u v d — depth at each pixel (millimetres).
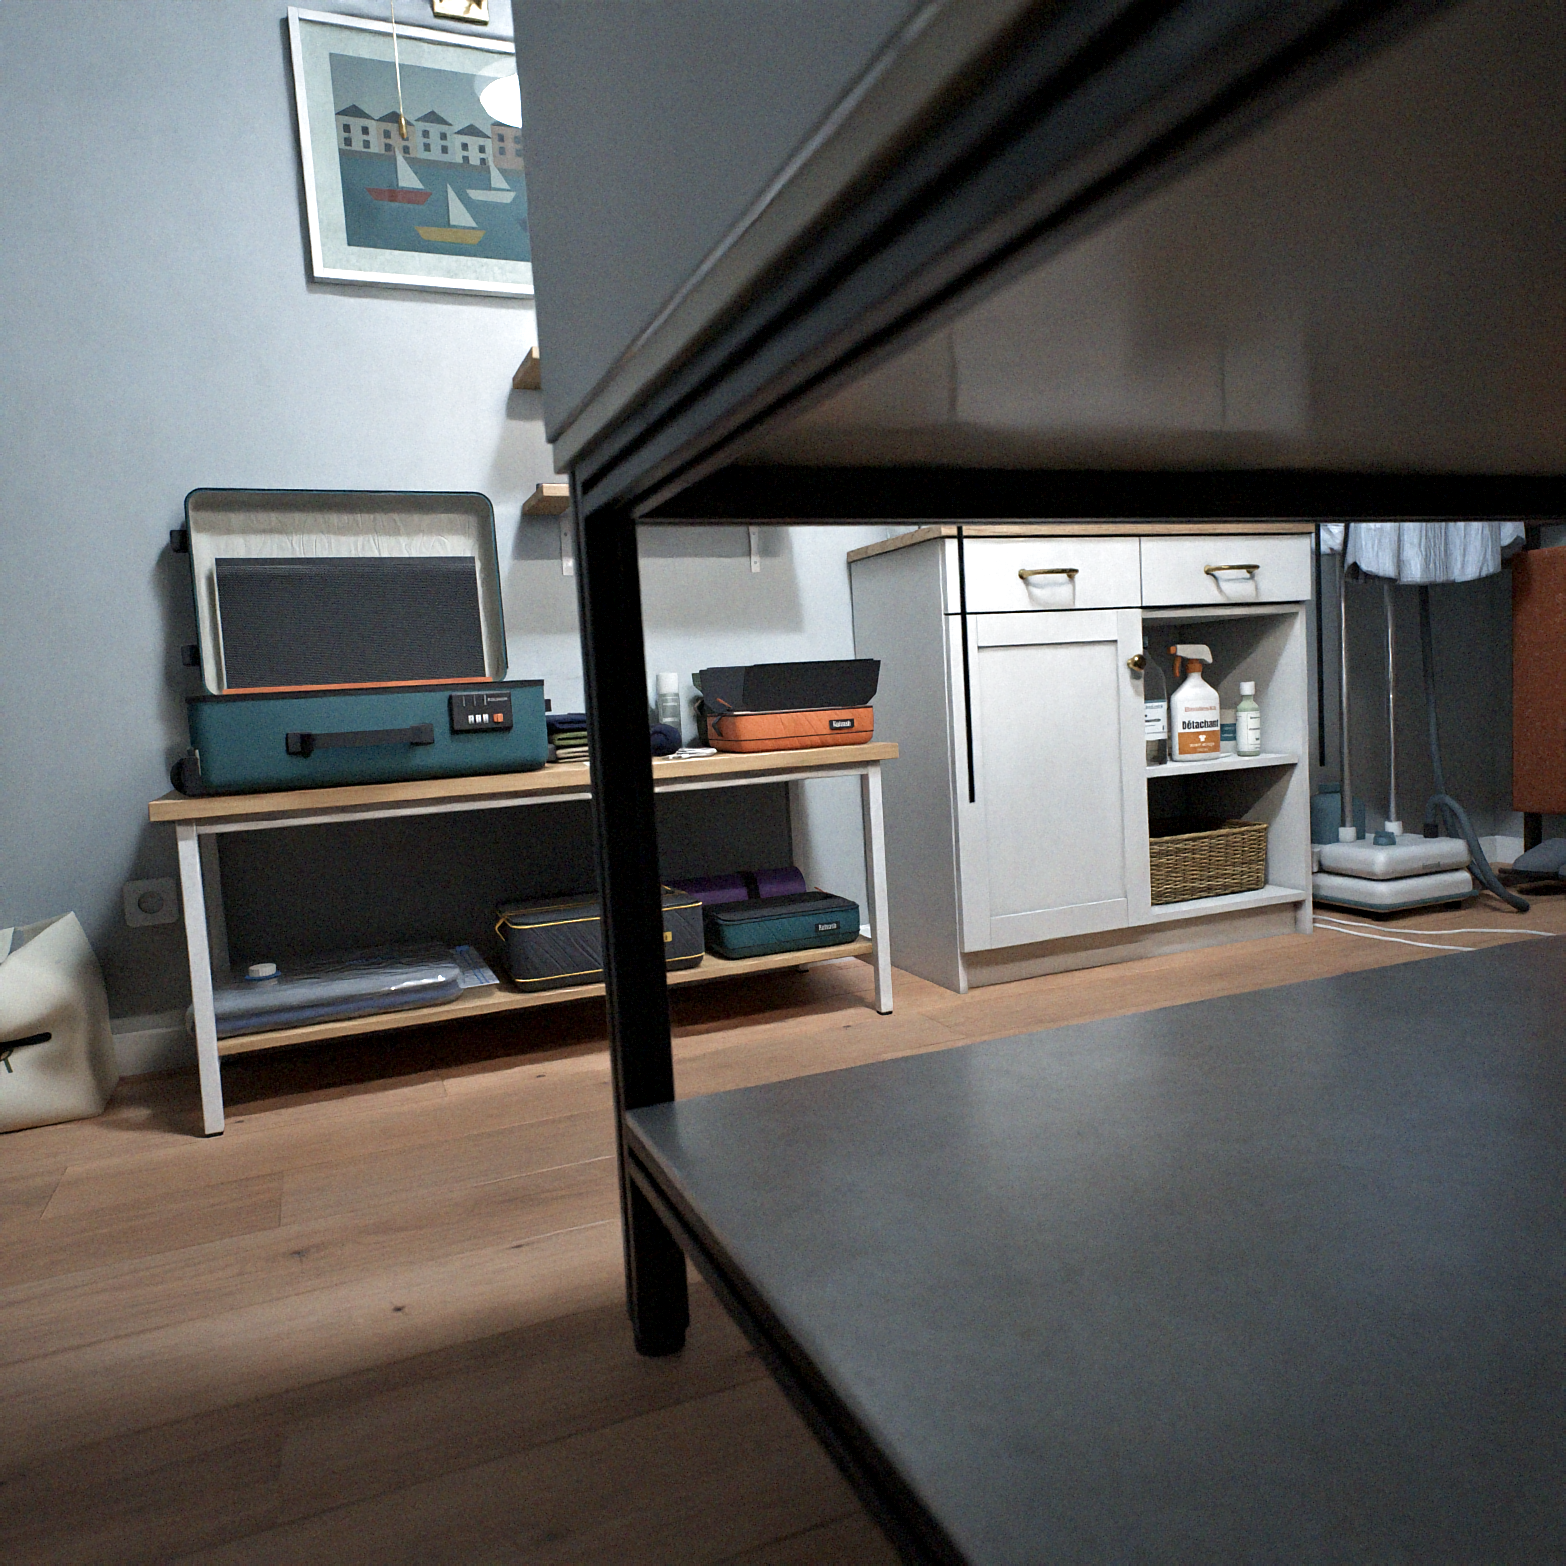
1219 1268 721
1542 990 1266
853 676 2074
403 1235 1363
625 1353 1090
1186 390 884
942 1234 783
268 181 2087
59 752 2009
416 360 2194
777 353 592
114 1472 970
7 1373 1131
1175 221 550
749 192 567
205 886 2055
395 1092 1876
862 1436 607
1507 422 1095
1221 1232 766
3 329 1951
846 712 2097
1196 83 325
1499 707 3316
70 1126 1817
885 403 864
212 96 2049
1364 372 866
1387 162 502
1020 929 2277
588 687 1053
